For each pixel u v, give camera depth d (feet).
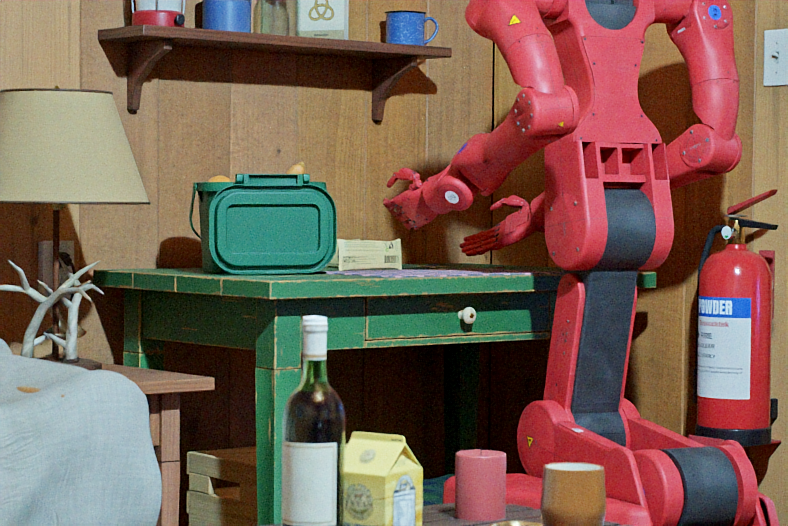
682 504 11.373
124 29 12.829
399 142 14.774
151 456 10.040
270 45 13.373
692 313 13.821
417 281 12.253
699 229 13.761
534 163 15.016
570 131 11.622
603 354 12.431
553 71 11.580
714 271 12.947
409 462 8.017
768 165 13.286
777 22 13.211
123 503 9.906
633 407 12.674
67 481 9.681
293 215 12.467
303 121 14.196
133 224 13.315
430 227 14.994
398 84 14.749
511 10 11.762
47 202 11.385
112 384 9.858
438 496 13.285
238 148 13.844
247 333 12.012
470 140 12.464
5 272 12.715
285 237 12.456
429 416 15.049
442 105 15.031
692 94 12.611
